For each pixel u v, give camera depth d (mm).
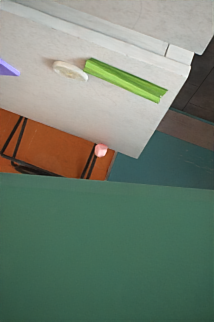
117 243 63
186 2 616
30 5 858
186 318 53
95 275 57
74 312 52
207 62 2398
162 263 60
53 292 54
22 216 66
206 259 62
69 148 3148
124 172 3080
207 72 2506
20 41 963
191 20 653
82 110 1288
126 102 1089
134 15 696
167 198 73
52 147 3143
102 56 884
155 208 71
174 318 53
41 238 62
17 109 1560
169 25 687
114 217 68
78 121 1419
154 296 55
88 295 55
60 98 1254
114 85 1010
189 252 63
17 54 1045
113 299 54
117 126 1314
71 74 1015
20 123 3164
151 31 724
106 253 61
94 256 60
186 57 851
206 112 3069
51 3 860
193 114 3191
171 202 72
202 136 3154
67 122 1482
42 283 55
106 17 733
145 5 659
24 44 971
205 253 63
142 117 1153
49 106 1374
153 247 63
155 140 3133
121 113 1184
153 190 76
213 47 2230
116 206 70
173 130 3152
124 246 63
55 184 75
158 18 680
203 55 2342
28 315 51
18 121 2890
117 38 853
